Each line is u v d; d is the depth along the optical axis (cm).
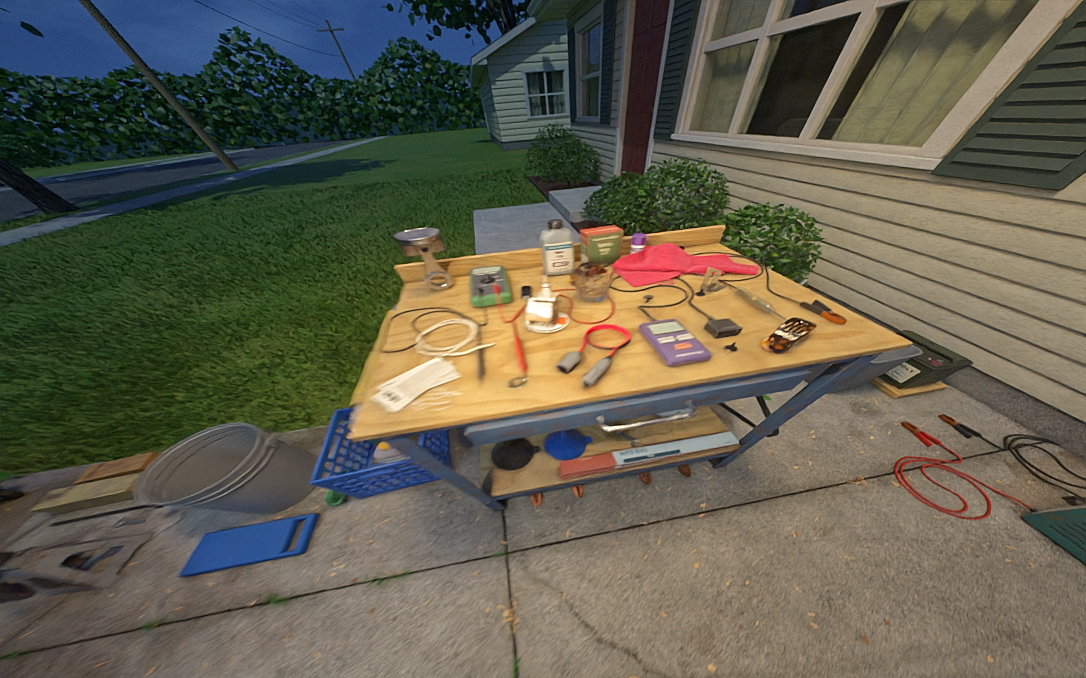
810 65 460.6
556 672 73.2
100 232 471.2
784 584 83.3
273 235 393.6
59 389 165.5
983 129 104.3
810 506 98.3
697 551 90.7
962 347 125.3
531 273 78.3
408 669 75.2
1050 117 91.6
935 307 130.7
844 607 78.8
